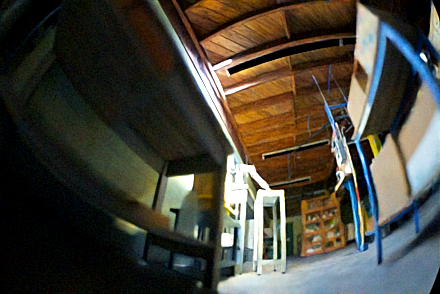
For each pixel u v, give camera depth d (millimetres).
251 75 3220
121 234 872
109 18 346
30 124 102
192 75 717
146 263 862
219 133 1008
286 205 8848
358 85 554
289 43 2279
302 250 5431
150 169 1299
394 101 368
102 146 858
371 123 556
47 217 301
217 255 765
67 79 566
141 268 665
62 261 166
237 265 2534
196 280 812
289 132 4029
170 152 1270
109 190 383
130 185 1058
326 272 720
